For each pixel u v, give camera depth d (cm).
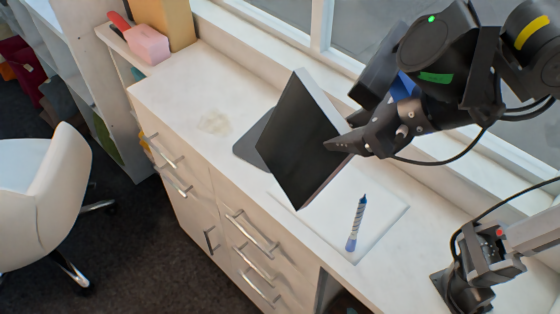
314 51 106.6
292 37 110.5
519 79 33.3
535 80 33.3
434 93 36.2
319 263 81.5
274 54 109.2
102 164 204.5
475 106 34.9
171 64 121.8
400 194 89.7
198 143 100.2
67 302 157.5
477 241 63.7
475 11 32.2
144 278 164.3
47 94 205.6
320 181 58.7
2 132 220.2
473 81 33.5
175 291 160.7
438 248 80.8
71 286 161.9
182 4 117.7
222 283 162.9
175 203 153.9
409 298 74.1
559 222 55.7
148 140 113.3
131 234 177.8
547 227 56.9
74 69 184.6
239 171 94.2
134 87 114.6
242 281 144.8
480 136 35.8
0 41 217.7
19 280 163.4
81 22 132.7
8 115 229.3
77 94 192.8
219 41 122.9
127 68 152.6
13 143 149.7
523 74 33.1
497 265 60.6
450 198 87.9
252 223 99.1
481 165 83.2
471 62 33.5
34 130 221.0
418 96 40.8
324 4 95.4
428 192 90.0
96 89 150.9
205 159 97.3
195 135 102.0
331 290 100.6
